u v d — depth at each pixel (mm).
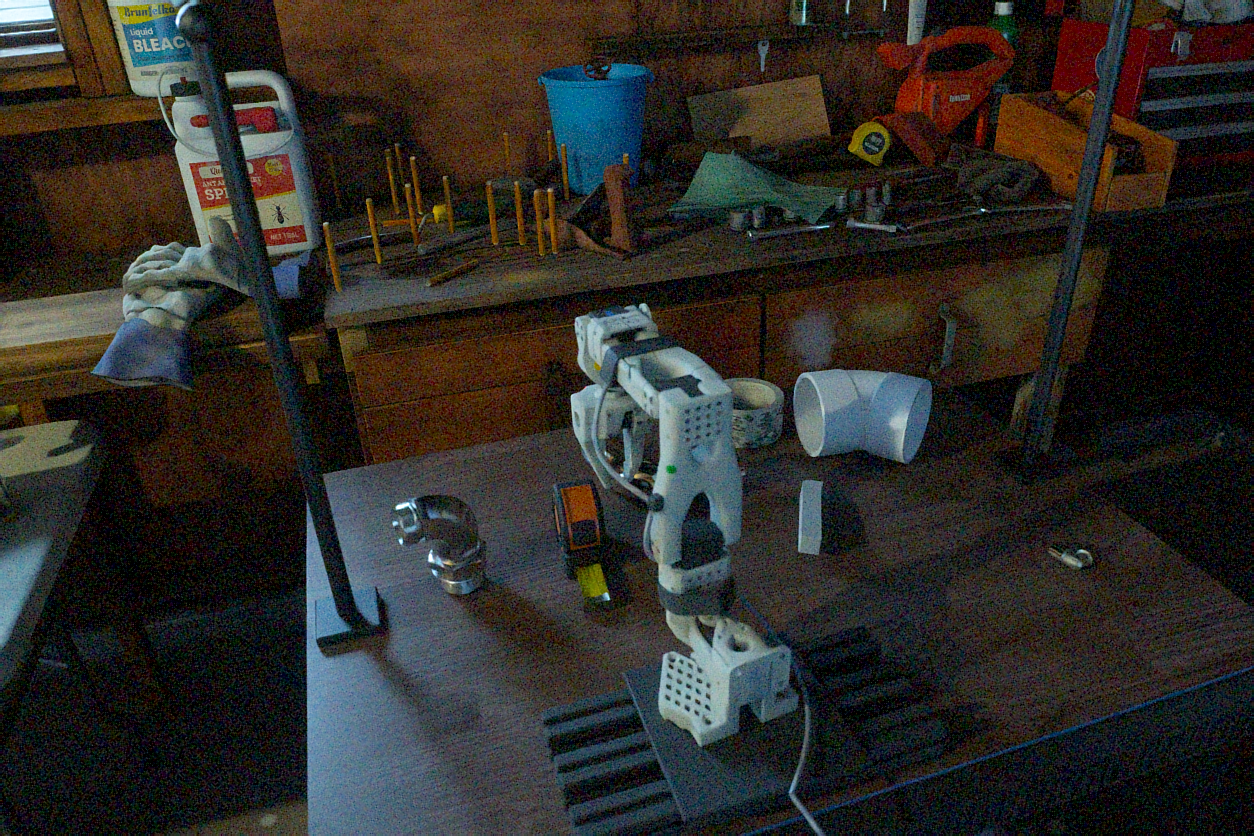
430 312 1211
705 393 632
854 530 944
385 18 1541
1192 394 2586
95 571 1587
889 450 1018
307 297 1347
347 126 1608
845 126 1870
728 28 1693
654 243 1373
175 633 1981
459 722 740
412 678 785
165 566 2039
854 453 1075
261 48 1596
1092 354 2508
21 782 1670
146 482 1930
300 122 1584
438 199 1641
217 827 1574
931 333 1459
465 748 716
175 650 1971
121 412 1842
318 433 1985
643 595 869
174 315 1150
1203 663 759
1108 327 2476
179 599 1988
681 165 1637
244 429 1934
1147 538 910
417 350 1232
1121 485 2371
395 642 825
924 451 1073
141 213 1672
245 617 2011
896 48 1646
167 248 1234
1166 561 878
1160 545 900
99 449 1320
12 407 1590
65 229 1649
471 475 1068
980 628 809
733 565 903
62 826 1583
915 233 1367
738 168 1553
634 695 711
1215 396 2565
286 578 2038
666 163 1637
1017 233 1435
